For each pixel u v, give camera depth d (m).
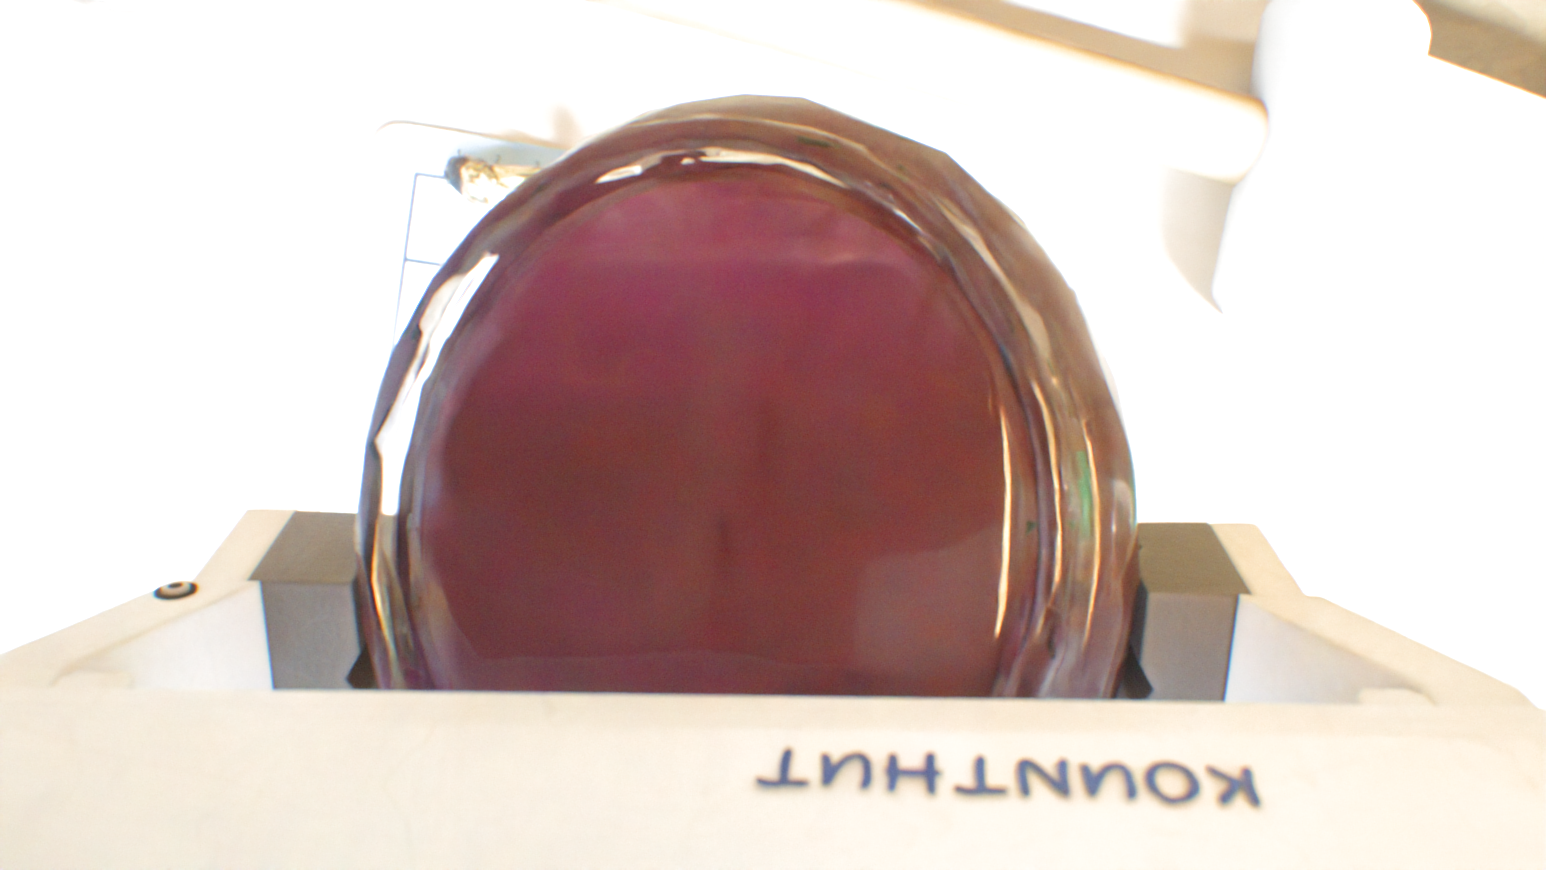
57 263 0.448
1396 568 0.482
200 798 0.084
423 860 0.079
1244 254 0.448
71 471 0.441
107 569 0.439
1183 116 0.455
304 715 0.092
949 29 0.454
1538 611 0.485
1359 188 0.440
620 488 0.125
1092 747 0.090
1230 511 0.478
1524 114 0.507
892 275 0.122
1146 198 0.488
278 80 0.463
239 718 0.091
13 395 0.441
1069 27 0.493
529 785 0.085
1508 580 0.485
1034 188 0.485
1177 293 0.485
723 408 0.124
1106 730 0.092
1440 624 0.481
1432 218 0.498
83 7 0.459
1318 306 0.443
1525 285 0.499
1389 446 0.487
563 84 0.472
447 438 0.128
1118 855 0.081
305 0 0.467
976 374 0.120
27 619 0.434
